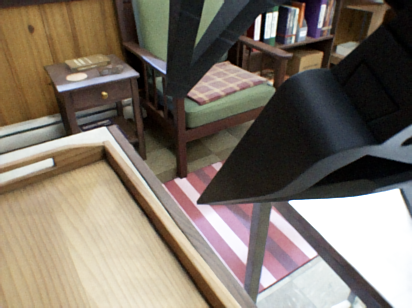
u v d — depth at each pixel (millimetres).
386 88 57
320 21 2588
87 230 352
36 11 1785
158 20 1855
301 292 1260
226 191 98
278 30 2525
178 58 142
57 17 1854
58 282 300
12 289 294
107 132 541
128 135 1945
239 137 2211
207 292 279
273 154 72
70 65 1726
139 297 287
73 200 391
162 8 1845
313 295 1249
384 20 3547
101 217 368
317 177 67
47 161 473
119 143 513
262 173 77
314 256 1392
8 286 296
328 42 2796
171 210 388
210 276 278
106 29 2033
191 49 141
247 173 84
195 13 128
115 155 429
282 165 69
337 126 58
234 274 1321
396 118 55
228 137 2212
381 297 361
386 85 57
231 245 1443
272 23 2337
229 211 1618
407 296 358
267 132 74
